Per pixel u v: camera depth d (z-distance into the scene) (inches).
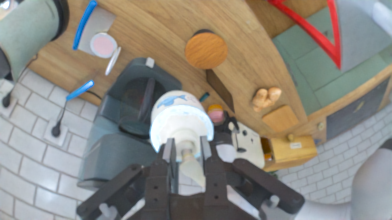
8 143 9.34
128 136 10.43
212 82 15.57
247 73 17.34
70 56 14.31
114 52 14.38
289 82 18.14
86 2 9.64
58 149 15.14
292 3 35.24
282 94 20.16
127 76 15.65
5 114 9.67
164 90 17.39
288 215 2.35
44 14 7.06
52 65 14.87
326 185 31.93
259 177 3.33
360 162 25.30
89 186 8.40
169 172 4.37
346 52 12.03
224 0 10.64
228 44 14.31
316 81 28.73
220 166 3.94
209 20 12.29
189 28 12.99
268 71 16.89
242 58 15.63
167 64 16.45
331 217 4.93
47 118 15.26
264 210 2.66
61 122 16.79
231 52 15.08
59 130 15.25
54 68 15.34
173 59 15.92
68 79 17.28
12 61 5.42
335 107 22.85
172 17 12.05
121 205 3.25
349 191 24.52
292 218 2.34
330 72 26.18
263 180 3.21
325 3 31.00
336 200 26.76
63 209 11.95
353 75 20.94
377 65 15.26
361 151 26.31
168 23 12.53
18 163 9.72
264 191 3.00
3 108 9.52
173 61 16.13
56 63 14.74
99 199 2.82
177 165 12.55
